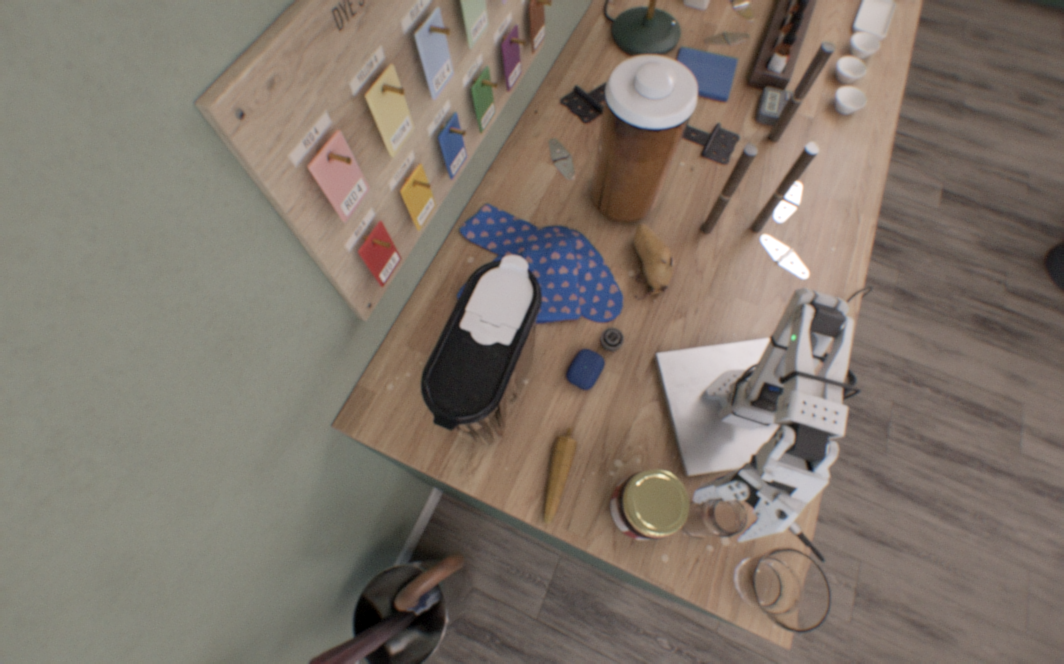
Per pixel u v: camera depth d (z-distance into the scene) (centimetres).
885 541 147.3
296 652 91.2
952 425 161.4
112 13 27.1
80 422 34.5
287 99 38.4
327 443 70.5
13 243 26.9
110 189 30.4
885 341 173.1
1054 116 216.0
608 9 104.5
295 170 42.1
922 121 214.5
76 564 38.7
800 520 64.3
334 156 42.9
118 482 39.4
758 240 81.5
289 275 49.0
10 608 34.9
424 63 51.4
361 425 69.0
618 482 66.1
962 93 221.3
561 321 75.5
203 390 44.2
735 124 91.7
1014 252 188.0
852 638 137.3
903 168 204.0
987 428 161.0
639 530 53.0
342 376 67.1
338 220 50.3
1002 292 181.1
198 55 32.3
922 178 202.0
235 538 58.0
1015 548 146.7
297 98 39.3
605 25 102.5
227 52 34.1
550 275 77.3
